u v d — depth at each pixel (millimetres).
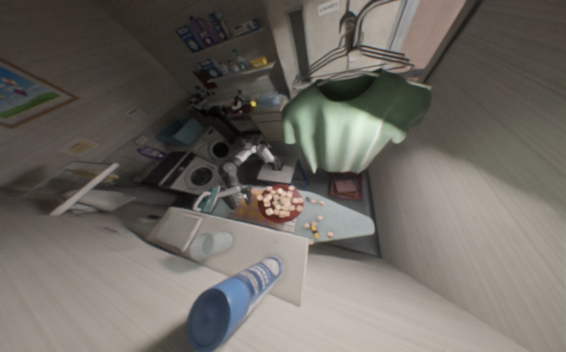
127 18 1478
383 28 1111
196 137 1937
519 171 323
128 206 1332
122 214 902
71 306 196
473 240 418
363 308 336
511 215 334
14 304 184
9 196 797
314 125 549
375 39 1182
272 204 702
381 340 244
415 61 2506
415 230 699
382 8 1014
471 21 456
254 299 204
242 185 1113
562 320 256
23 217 507
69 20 1254
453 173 497
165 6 1326
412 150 756
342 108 428
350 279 516
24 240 349
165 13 1378
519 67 331
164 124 1993
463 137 465
